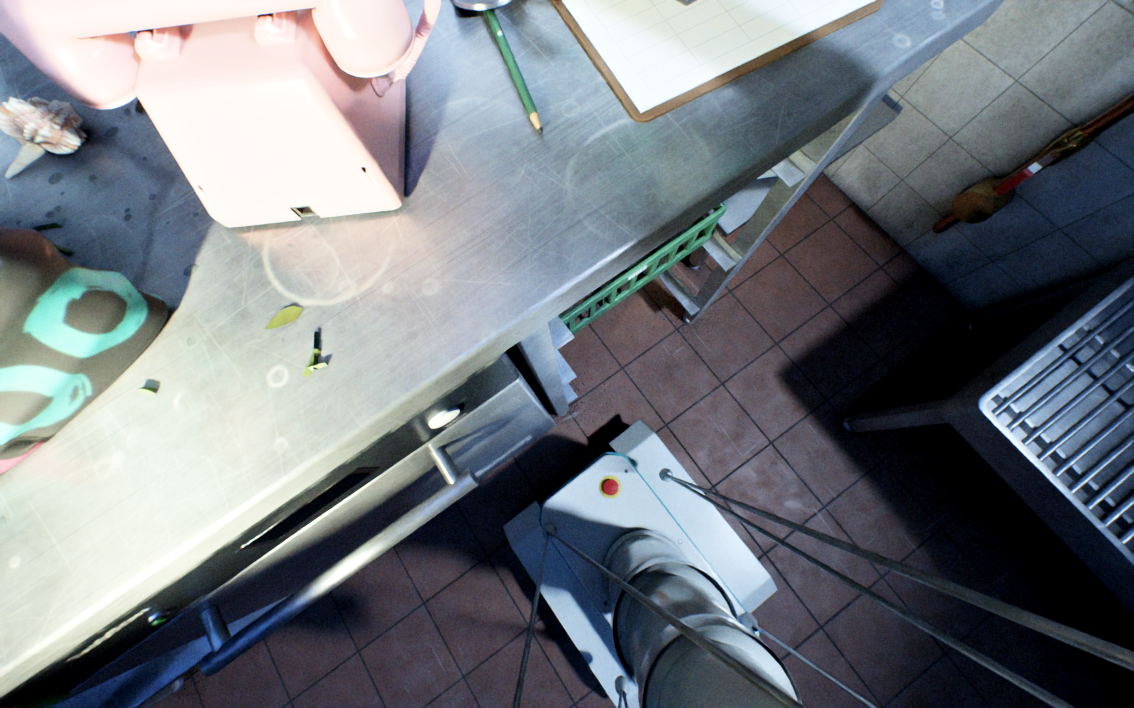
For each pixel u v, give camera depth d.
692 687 0.338
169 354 0.297
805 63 0.322
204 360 0.294
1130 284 0.734
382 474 0.429
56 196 0.337
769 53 0.322
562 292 0.291
